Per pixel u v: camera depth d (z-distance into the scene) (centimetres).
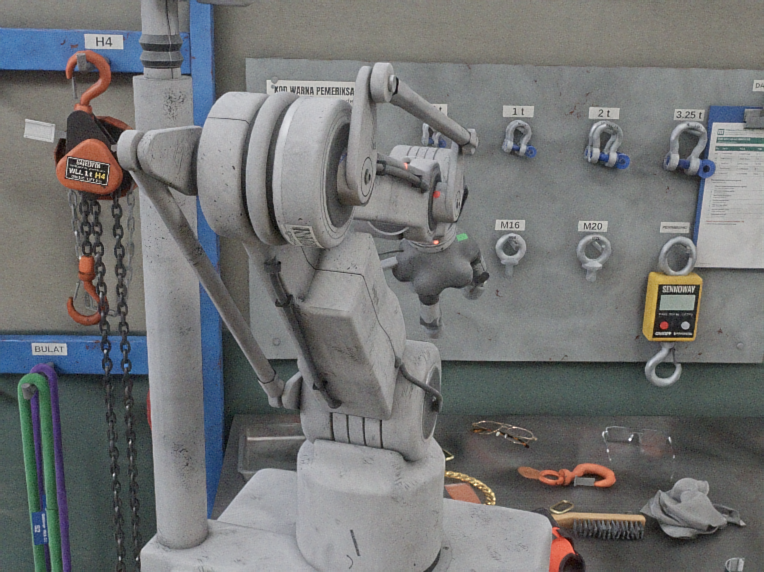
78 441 213.3
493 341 206.6
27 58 182.3
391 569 95.2
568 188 196.5
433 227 98.1
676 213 199.2
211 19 181.6
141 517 220.0
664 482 189.0
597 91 190.5
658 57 191.9
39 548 201.4
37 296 202.3
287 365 209.6
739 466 195.8
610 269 202.5
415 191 90.3
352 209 68.0
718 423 214.0
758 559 165.3
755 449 202.9
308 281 76.8
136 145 60.8
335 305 75.1
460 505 111.8
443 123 80.2
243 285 203.4
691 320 199.7
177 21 85.9
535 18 188.5
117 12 184.9
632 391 215.0
